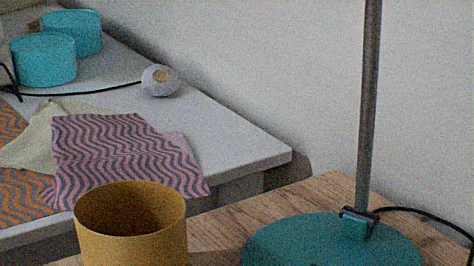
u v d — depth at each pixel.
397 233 0.678
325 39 0.776
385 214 0.732
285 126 0.900
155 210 0.631
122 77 1.045
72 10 1.144
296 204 0.748
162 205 0.623
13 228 0.720
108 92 1.001
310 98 0.837
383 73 0.721
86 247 0.569
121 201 0.626
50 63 0.992
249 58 0.911
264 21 0.855
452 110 0.662
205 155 0.852
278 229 0.683
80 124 0.876
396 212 0.735
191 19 0.993
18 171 0.815
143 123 0.912
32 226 0.723
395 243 0.663
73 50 1.016
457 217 0.706
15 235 0.712
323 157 0.858
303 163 0.897
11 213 0.741
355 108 0.777
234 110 0.988
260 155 0.853
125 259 0.558
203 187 0.797
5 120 0.924
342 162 0.831
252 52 0.900
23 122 0.920
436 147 0.697
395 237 0.672
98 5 1.236
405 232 0.704
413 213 0.760
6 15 1.286
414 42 0.670
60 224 0.736
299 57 0.825
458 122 0.661
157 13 1.069
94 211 0.614
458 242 0.717
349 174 0.828
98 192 0.608
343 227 0.664
